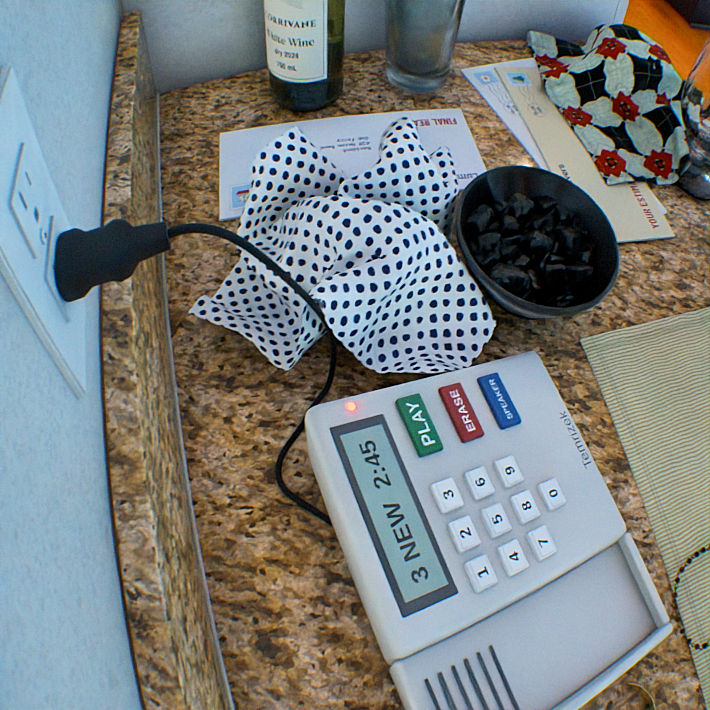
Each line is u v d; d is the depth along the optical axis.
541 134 0.540
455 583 0.286
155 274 0.396
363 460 0.309
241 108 0.537
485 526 0.309
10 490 0.145
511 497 0.322
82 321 0.248
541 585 0.304
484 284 0.386
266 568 0.335
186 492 0.351
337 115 0.537
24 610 0.133
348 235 0.360
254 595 0.326
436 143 0.522
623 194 0.509
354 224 0.359
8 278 0.168
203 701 0.236
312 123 0.526
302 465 0.369
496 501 0.320
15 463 0.154
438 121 0.538
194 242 0.451
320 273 0.387
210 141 0.511
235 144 0.507
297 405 0.389
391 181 0.391
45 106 0.228
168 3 0.483
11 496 0.145
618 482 0.375
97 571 0.206
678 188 0.531
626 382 0.412
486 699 0.269
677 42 2.240
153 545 0.239
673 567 0.344
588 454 0.359
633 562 0.330
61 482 0.192
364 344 0.380
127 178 0.345
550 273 0.400
